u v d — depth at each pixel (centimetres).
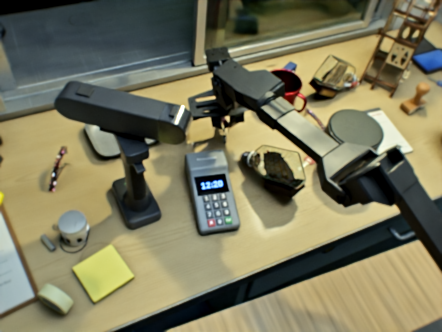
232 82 73.8
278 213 87.6
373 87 112.9
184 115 66.5
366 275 76.3
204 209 83.3
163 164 92.7
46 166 89.7
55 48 109.8
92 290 73.6
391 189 56.6
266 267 80.0
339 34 124.4
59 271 76.2
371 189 57.3
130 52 111.4
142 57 110.6
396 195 56.4
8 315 70.9
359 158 64.8
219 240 82.7
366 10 122.6
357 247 100.3
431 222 56.7
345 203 61.5
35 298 72.6
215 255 80.7
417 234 57.3
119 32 116.1
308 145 66.1
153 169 91.6
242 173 93.0
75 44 111.5
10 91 99.2
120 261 77.2
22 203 83.9
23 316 71.0
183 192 88.7
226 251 81.4
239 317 69.8
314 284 74.4
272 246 82.9
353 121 88.7
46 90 99.5
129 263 78.2
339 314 71.5
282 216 87.2
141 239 81.4
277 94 73.3
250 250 81.9
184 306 76.5
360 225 87.5
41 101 98.1
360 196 58.1
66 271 76.3
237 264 79.9
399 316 72.2
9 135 93.9
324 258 95.6
